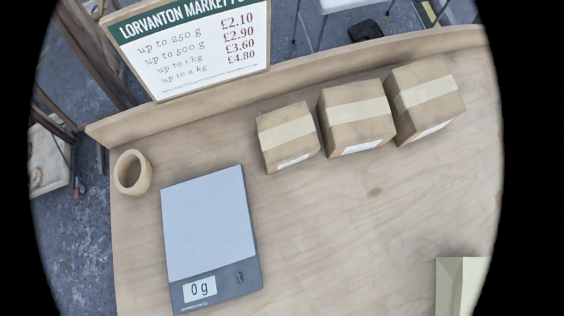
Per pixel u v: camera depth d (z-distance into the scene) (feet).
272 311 1.729
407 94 1.866
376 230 1.889
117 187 1.819
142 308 1.717
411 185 1.990
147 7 1.114
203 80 1.740
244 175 1.926
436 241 1.854
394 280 1.779
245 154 2.065
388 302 1.734
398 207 1.939
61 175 4.343
